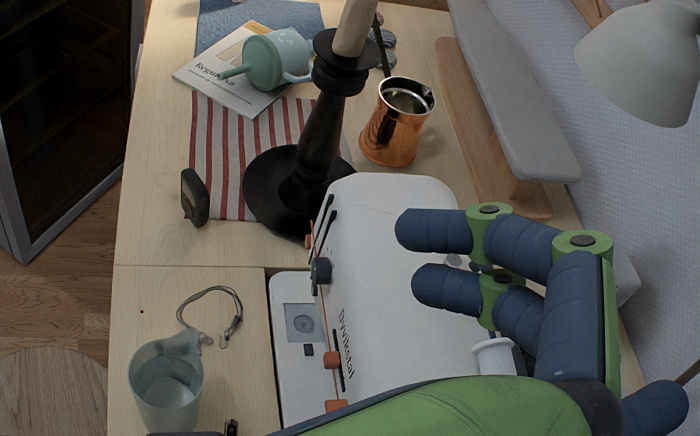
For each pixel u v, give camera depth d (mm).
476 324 481
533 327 164
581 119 929
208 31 948
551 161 804
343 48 594
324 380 642
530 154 800
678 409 154
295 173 748
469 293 183
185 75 860
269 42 825
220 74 806
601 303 126
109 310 1388
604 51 418
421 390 87
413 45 1077
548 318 127
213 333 638
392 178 558
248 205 740
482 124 963
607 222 869
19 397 787
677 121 424
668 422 153
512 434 83
